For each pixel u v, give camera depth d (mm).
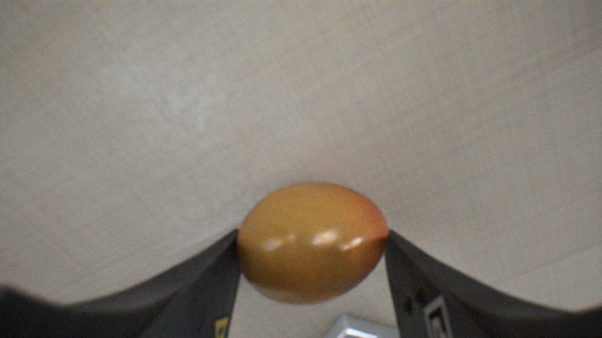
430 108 140
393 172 153
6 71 124
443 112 141
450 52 129
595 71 136
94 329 55
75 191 149
